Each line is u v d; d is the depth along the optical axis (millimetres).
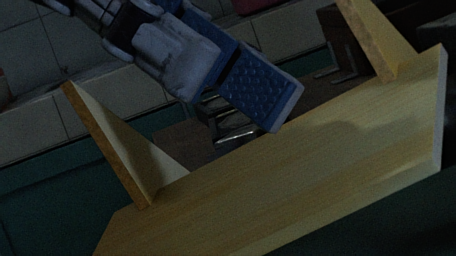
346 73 1577
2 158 2593
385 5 1481
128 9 526
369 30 620
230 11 3171
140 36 526
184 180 685
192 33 522
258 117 576
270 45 2597
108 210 2624
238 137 1139
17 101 2863
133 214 688
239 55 593
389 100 605
